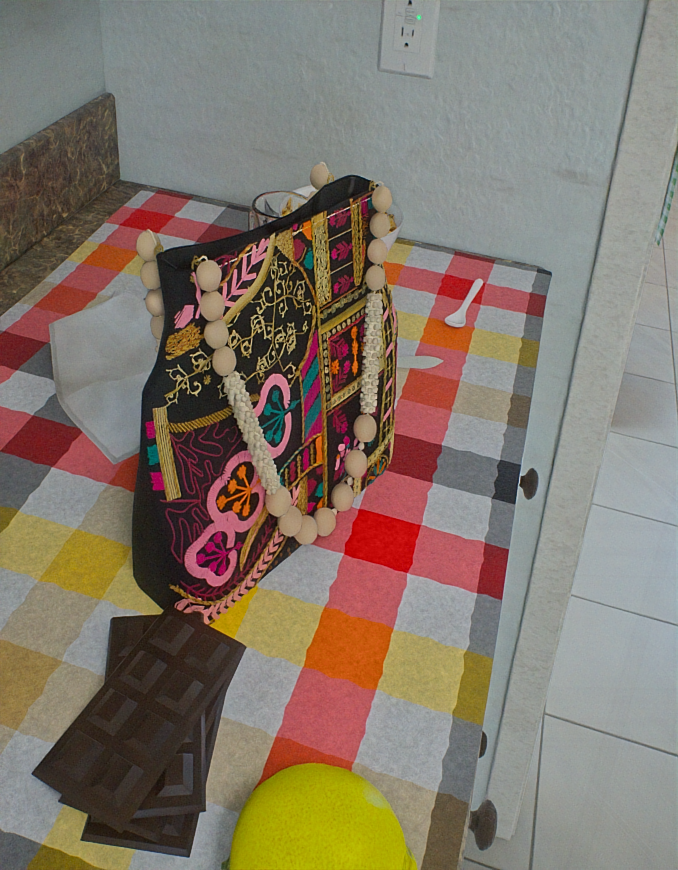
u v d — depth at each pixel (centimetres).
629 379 278.0
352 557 65.4
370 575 64.1
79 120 107.0
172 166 117.3
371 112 105.9
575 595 202.8
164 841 47.1
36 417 76.3
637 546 217.2
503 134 102.3
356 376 65.2
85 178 110.7
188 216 111.2
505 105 100.8
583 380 111.5
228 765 51.3
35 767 50.4
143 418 52.9
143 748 48.3
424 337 91.5
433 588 63.5
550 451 119.1
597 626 195.7
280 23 104.5
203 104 112.1
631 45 94.1
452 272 103.7
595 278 105.2
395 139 106.5
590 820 159.0
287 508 58.9
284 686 56.0
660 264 346.8
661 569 211.4
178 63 110.6
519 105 100.4
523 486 97.9
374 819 41.7
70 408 76.9
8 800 48.7
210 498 56.0
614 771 167.2
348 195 63.9
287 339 57.9
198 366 53.1
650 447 250.2
